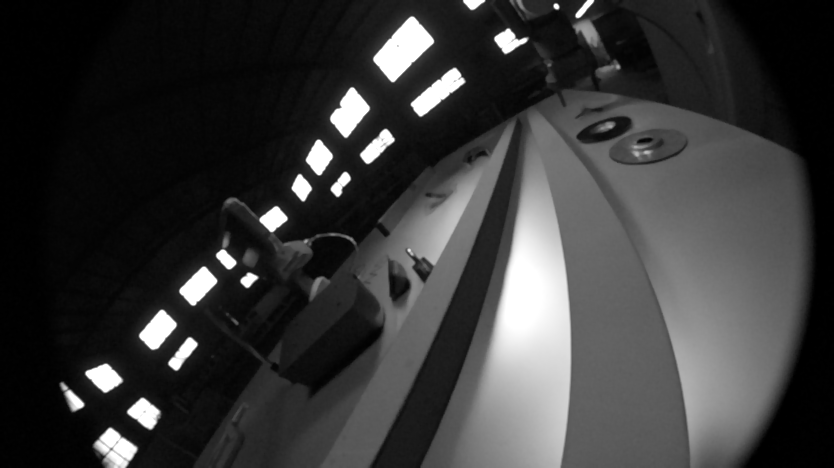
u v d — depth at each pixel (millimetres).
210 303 14321
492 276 196
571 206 133
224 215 216
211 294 14610
